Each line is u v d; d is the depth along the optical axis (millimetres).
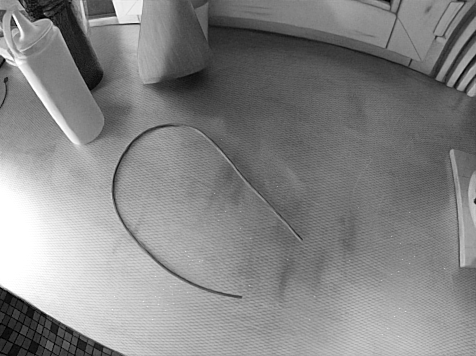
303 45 521
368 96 465
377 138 427
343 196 386
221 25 547
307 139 427
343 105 455
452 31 378
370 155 414
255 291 336
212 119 445
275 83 476
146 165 413
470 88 464
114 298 330
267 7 461
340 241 360
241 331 314
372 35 448
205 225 373
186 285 340
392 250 350
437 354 276
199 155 418
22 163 421
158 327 316
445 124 442
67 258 351
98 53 534
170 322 319
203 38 418
